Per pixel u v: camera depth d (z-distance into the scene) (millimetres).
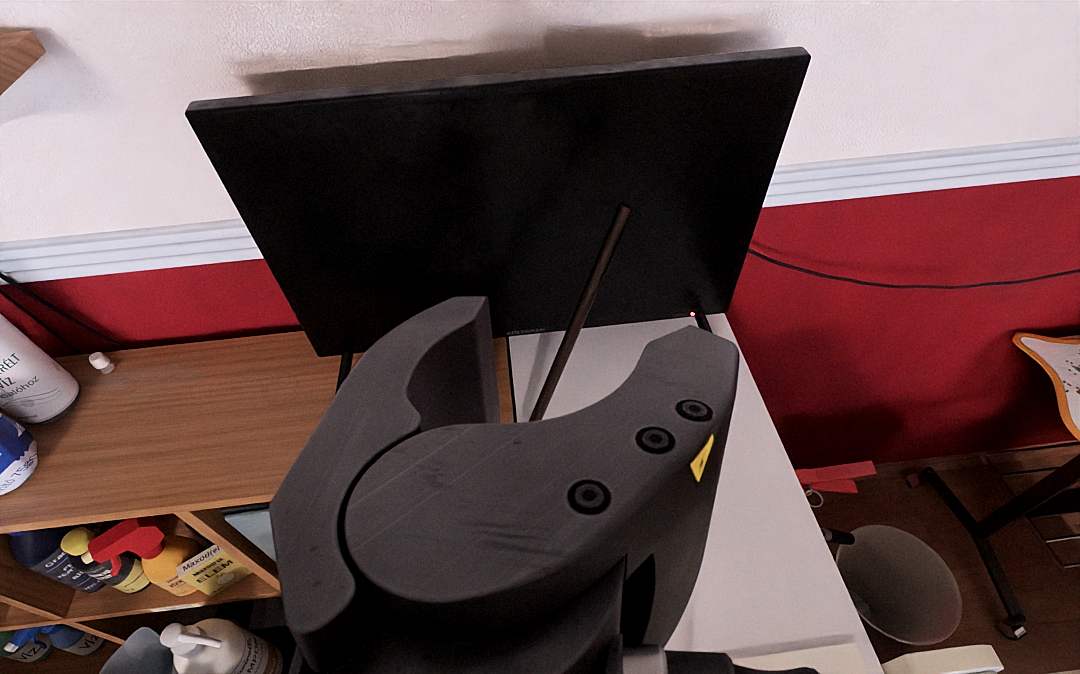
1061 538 1097
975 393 1199
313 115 464
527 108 479
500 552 96
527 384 719
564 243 600
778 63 474
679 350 154
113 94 543
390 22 521
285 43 525
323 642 89
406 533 100
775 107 505
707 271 657
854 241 808
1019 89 648
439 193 535
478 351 179
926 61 609
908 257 847
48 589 849
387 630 99
